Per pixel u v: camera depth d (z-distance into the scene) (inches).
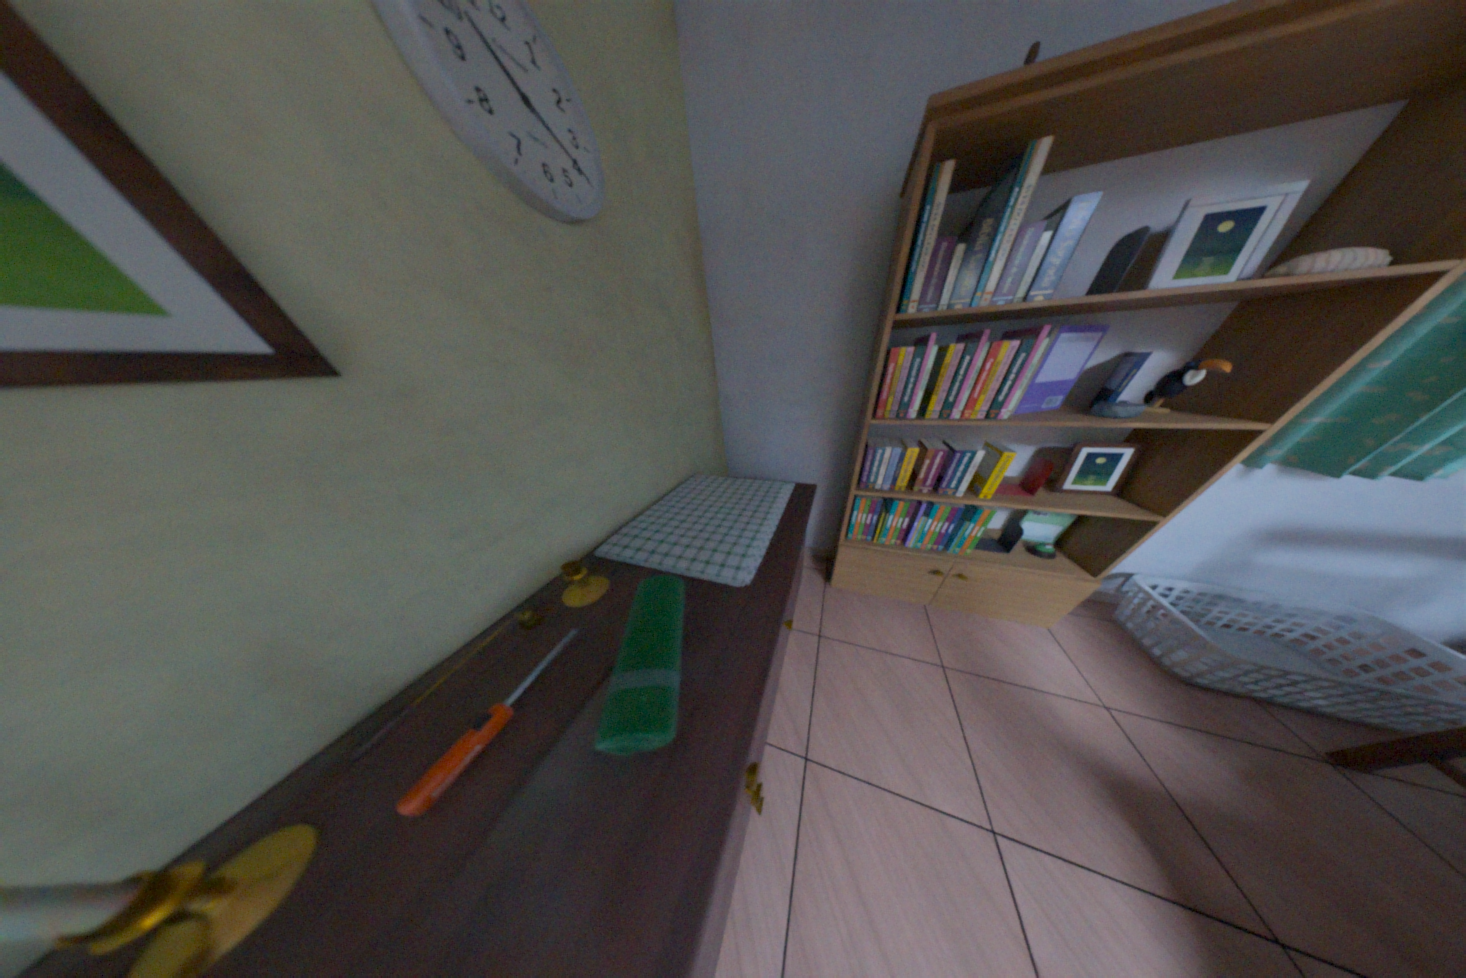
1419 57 16.20
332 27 10.60
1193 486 27.28
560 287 20.07
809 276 34.83
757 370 43.62
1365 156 20.48
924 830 26.03
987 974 19.86
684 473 40.88
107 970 8.10
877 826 26.39
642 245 26.81
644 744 11.35
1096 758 30.00
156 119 8.25
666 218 29.41
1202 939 20.64
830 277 34.26
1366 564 34.66
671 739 11.60
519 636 17.86
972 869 23.93
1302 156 21.27
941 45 23.24
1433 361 22.44
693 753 12.01
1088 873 23.47
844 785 29.04
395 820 10.60
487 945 8.17
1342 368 20.18
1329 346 20.76
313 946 8.29
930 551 41.96
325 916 8.75
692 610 19.10
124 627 8.82
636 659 13.35
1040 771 29.29
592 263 22.16
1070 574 36.32
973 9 21.96
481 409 16.73
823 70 25.71
